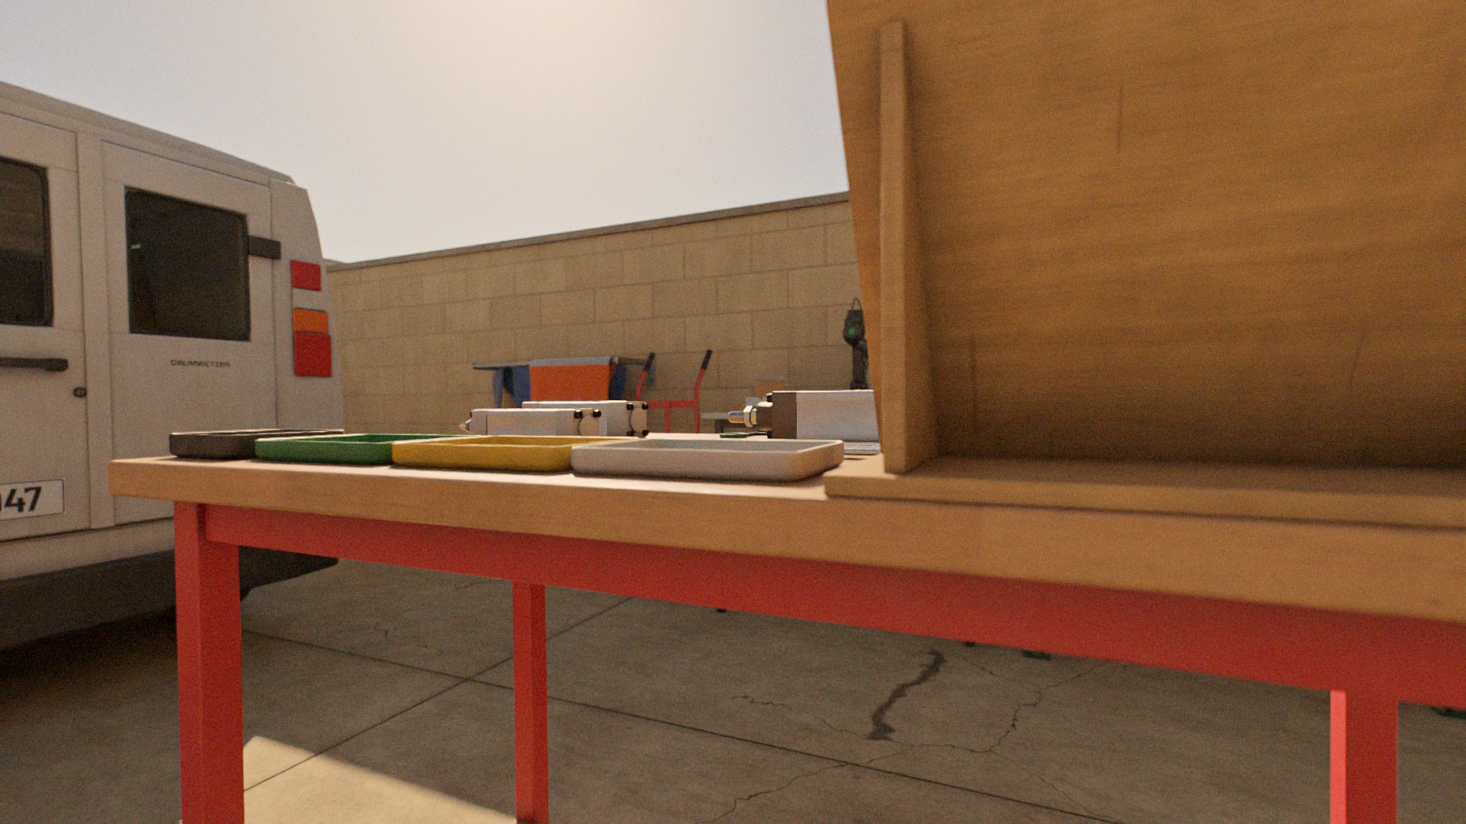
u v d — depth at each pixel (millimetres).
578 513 424
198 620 675
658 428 3705
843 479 356
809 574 411
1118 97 338
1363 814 671
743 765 1691
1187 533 288
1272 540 276
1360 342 353
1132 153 347
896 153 352
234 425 2374
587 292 3881
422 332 4448
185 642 684
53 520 1941
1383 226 326
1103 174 356
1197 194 346
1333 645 307
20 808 1560
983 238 394
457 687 2176
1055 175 365
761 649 2474
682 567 448
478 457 521
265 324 2470
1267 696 2054
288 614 2962
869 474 357
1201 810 1494
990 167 374
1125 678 2191
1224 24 310
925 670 2268
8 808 1561
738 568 431
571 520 426
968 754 1732
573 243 3913
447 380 4364
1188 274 365
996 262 398
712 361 3554
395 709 2026
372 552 576
